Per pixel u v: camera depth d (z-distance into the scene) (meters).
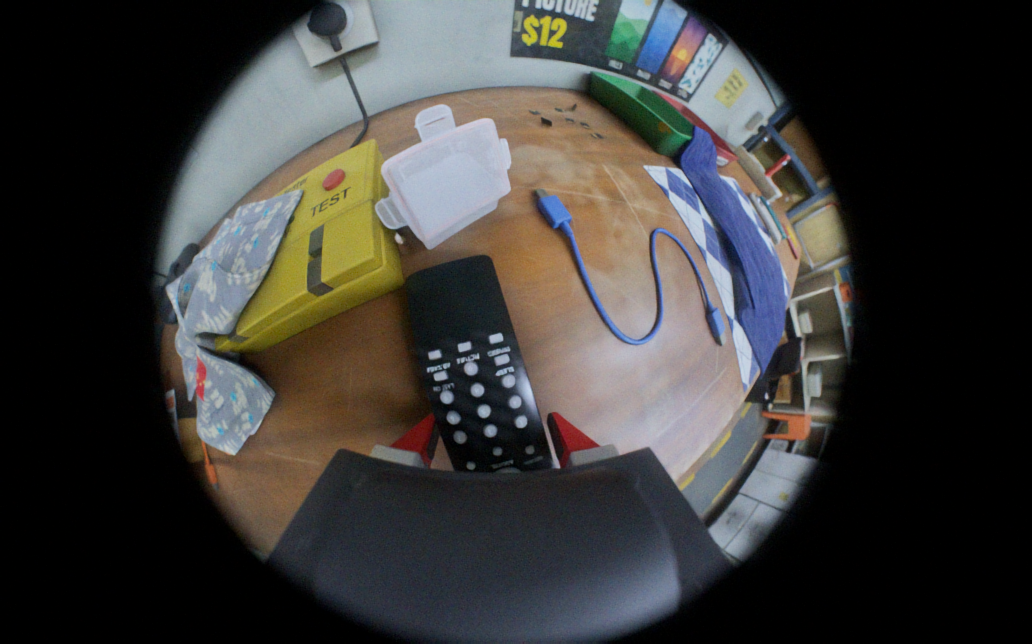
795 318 0.567
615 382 0.119
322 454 0.090
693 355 0.126
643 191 0.167
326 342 0.113
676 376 0.121
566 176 0.160
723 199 0.168
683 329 0.131
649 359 0.124
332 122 0.164
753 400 0.765
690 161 0.187
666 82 0.197
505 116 0.186
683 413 0.114
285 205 0.084
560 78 0.215
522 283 0.131
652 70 0.177
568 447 0.073
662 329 0.130
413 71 0.153
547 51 0.162
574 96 0.227
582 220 0.148
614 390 0.118
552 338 0.124
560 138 0.178
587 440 0.076
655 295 0.137
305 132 0.149
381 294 0.119
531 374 0.118
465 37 0.125
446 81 0.186
